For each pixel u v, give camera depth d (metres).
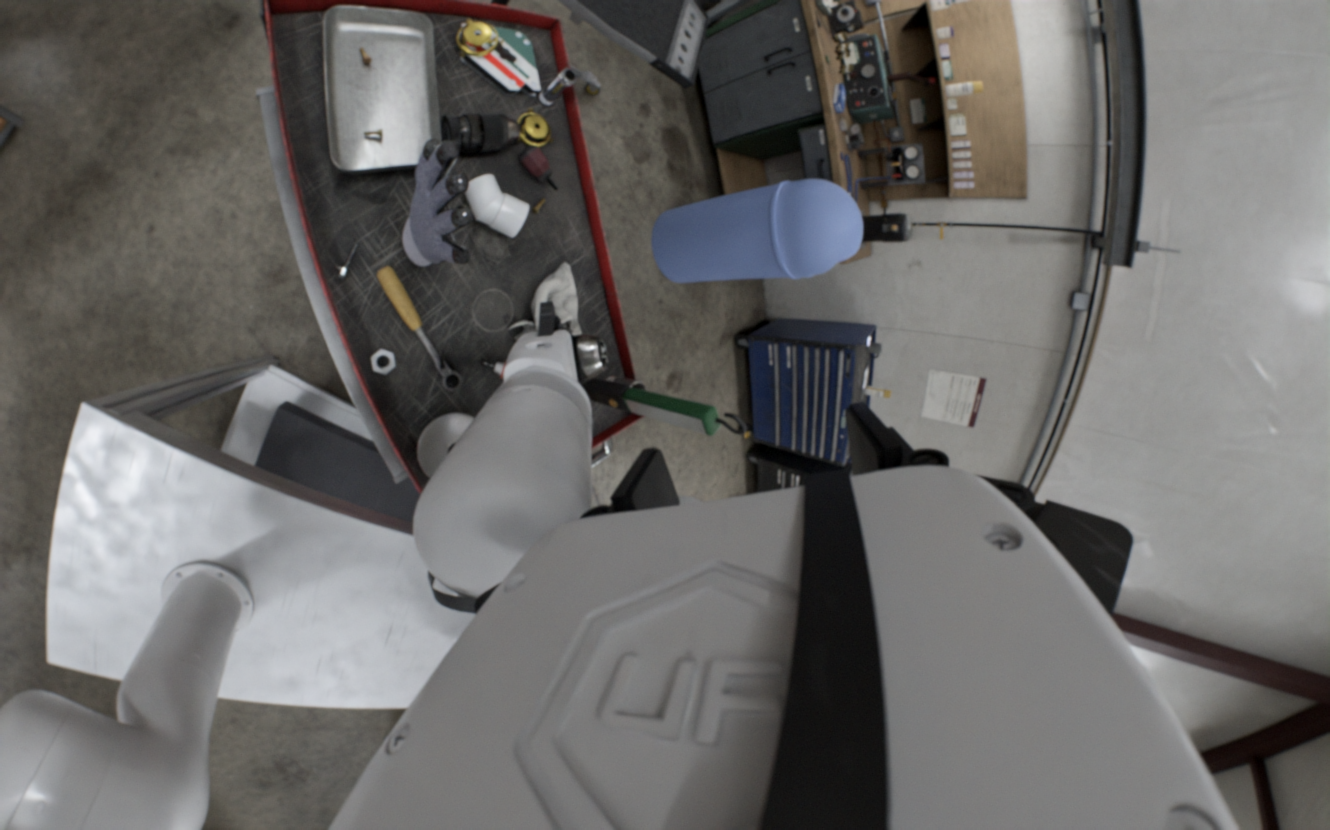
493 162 0.403
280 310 0.691
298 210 0.252
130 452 0.138
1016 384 1.529
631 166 1.520
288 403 0.663
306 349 0.777
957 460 2.019
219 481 0.221
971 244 1.436
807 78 1.139
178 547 0.179
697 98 1.711
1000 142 1.034
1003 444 1.709
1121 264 0.647
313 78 0.198
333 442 0.727
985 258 1.408
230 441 0.558
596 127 1.320
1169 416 0.858
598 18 0.511
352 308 0.327
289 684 0.271
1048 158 0.895
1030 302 1.300
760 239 1.302
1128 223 0.564
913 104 1.251
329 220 0.278
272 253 0.631
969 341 1.683
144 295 0.364
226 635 0.179
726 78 1.387
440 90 0.313
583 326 0.590
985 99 0.967
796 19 0.984
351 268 0.314
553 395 0.184
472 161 0.382
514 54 0.343
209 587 0.192
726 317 2.370
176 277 0.427
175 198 0.364
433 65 0.268
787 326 2.371
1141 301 0.866
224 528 0.225
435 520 0.098
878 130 1.477
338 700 0.326
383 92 0.257
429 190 0.243
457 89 0.327
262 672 0.244
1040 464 1.485
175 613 0.137
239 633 0.228
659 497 0.127
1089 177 0.777
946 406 1.958
